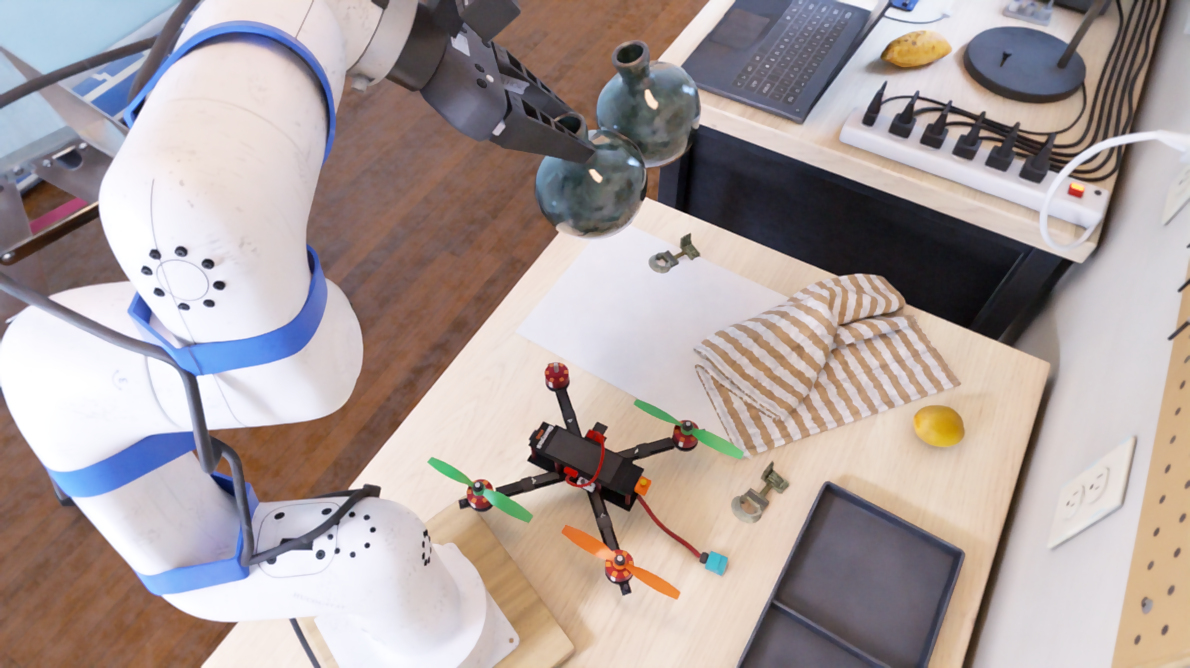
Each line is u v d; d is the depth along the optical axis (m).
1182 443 0.490
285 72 0.347
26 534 1.591
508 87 0.579
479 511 0.752
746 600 0.755
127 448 0.392
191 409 0.333
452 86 0.502
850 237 1.255
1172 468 0.488
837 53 1.177
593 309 0.963
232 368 0.332
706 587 0.763
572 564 0.778
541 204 0.644
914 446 0.848
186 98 0.311
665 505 0.813
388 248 2.032
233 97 0.317
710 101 1.133
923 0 1.275
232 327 0.316
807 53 1.177
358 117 2.342
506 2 0.441
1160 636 0.414
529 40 2.556
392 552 0.490
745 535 0.793
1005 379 0.896
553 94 0.603
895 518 0.779
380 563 0.486
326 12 0.392
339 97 0.399
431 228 2.071
